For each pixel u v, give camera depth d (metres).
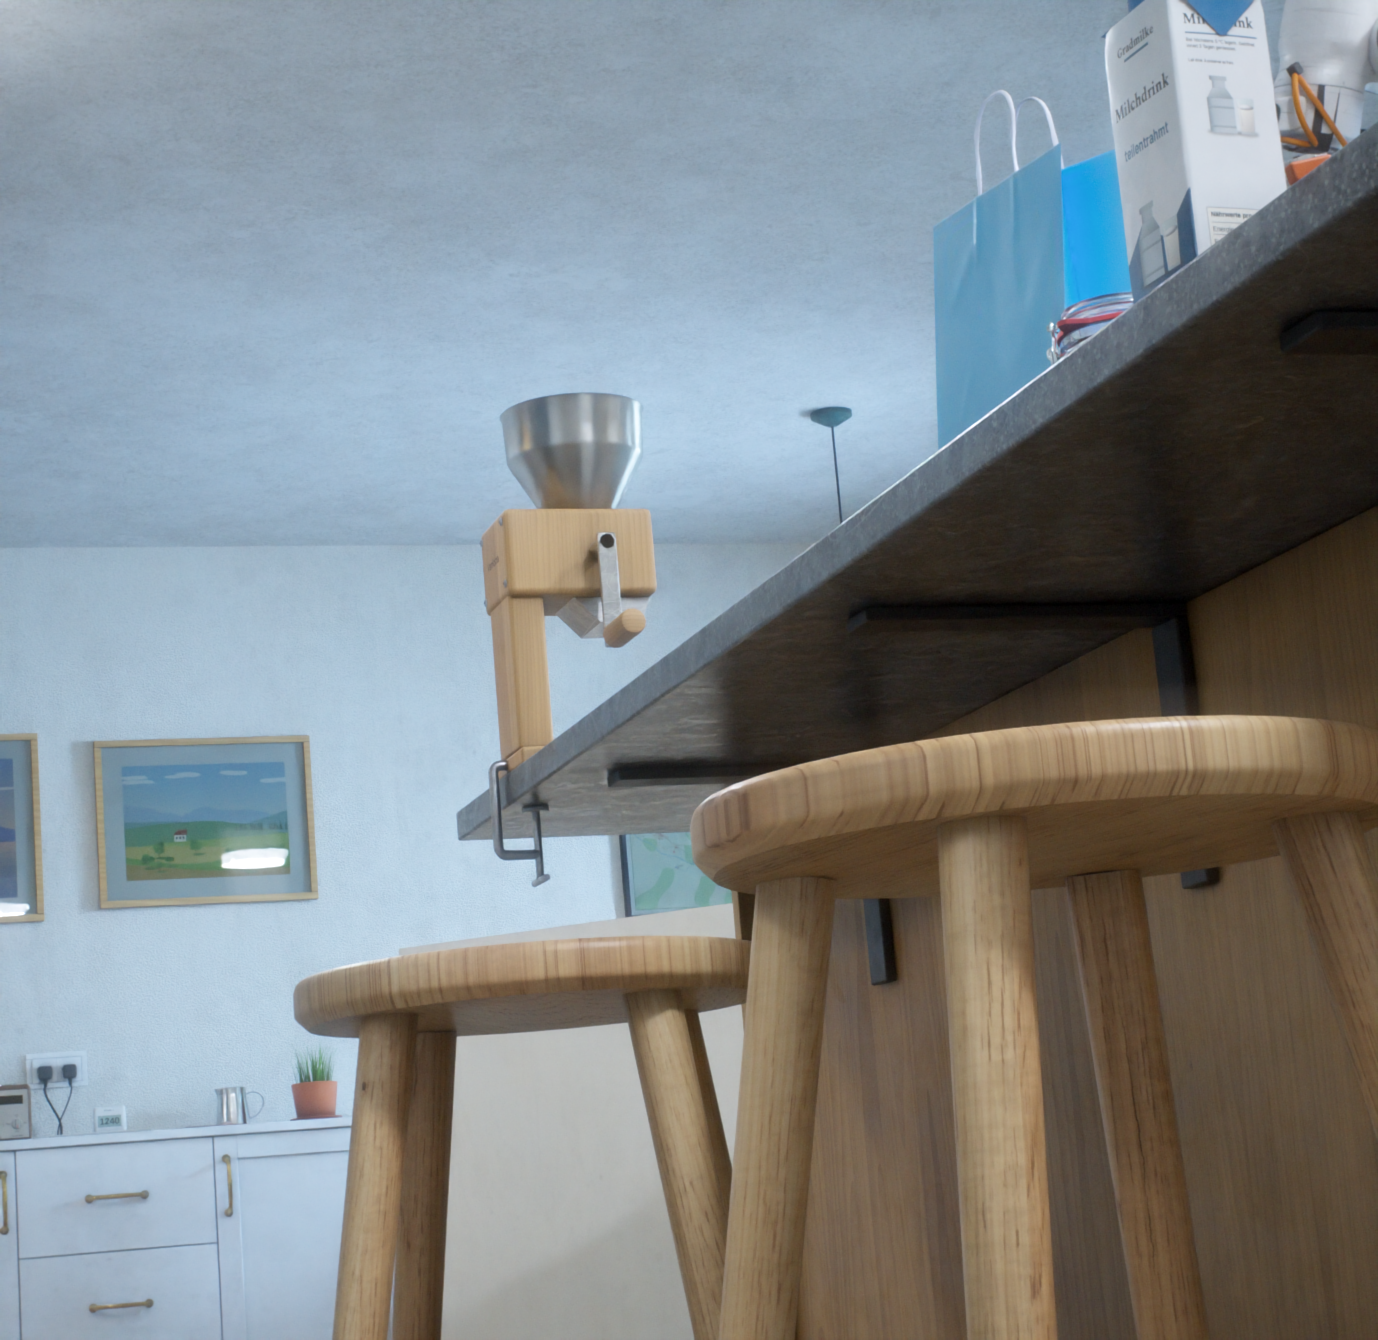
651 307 6.095
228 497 7.284
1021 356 1.837
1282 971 1.945
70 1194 6.898
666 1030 1.792
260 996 7.534
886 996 2.627
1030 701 2.318
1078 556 1.895
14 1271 6.825
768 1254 1.284
